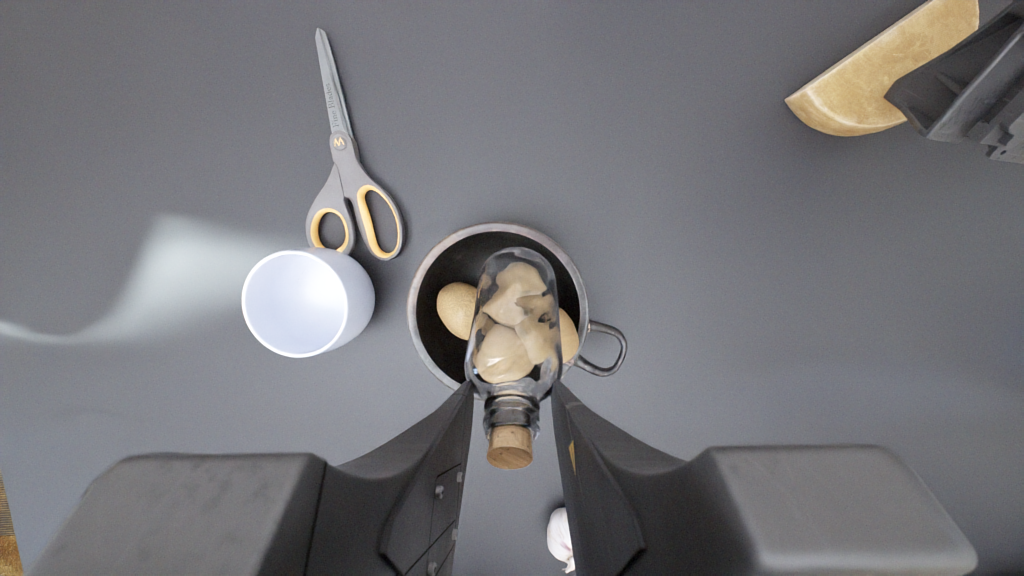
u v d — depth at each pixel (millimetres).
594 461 82
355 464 73
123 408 374
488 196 341
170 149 344
